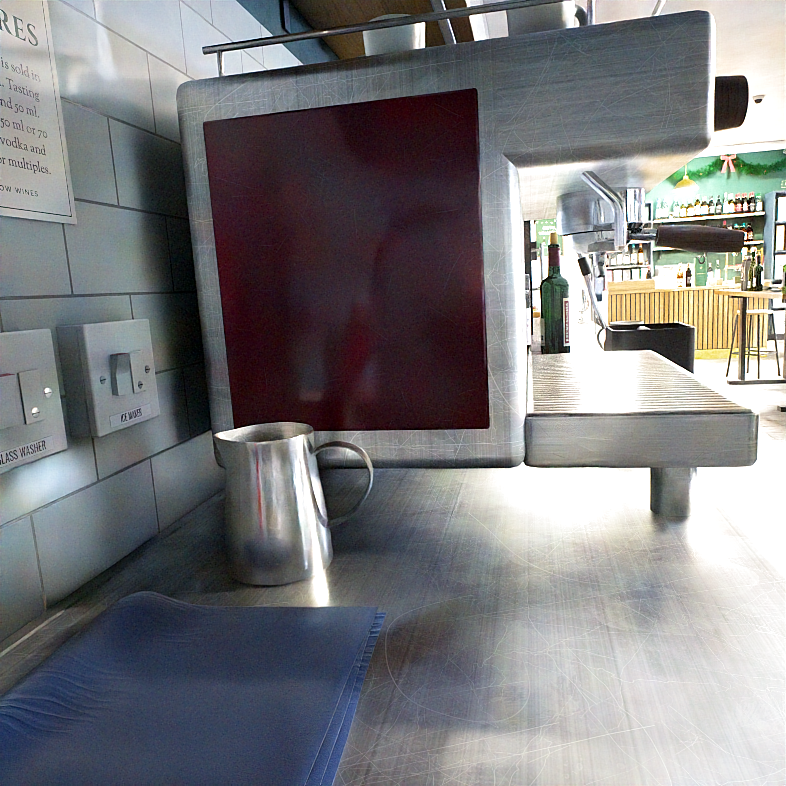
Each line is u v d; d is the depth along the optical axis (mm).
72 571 499
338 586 484
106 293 548
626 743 304
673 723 316
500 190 532
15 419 409
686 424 543
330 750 303
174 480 644
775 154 9824
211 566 534
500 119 523
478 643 396
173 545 586
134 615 427
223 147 569
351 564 522
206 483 707
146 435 599
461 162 531
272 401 601
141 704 347
